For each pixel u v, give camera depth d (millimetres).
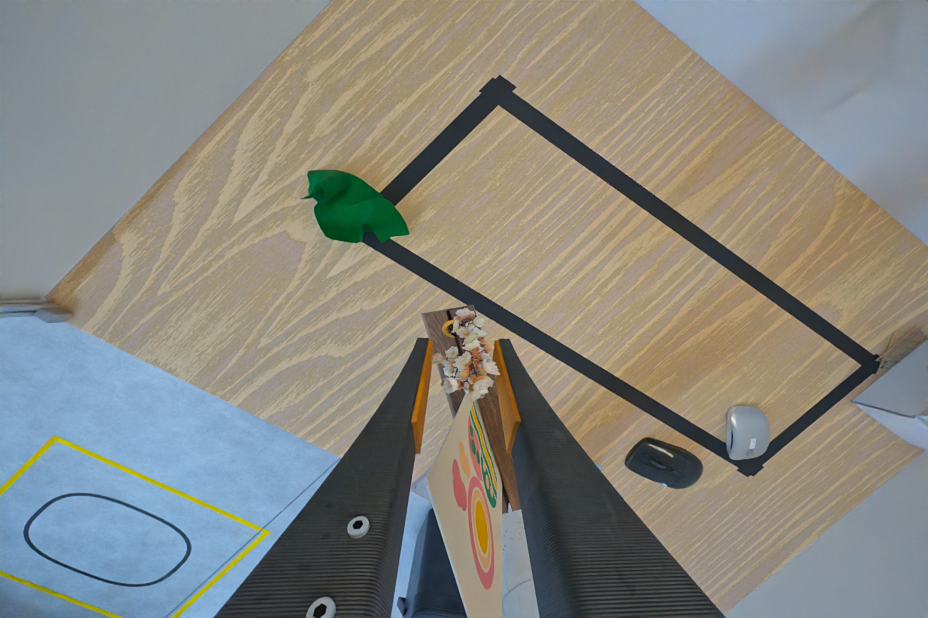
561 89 369
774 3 299
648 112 380
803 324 438
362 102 356
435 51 354
